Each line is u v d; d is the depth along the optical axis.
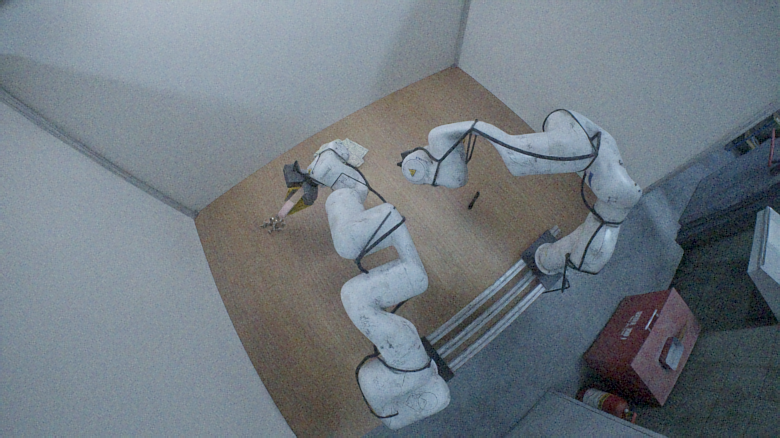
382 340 0.433
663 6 0.430
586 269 0.599
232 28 0.577
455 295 0.908
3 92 0.244
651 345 1.074
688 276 1.522
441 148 0.523
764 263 0.659
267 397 0.747
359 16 0.800
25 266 0.240
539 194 1.054
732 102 0.404
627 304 1.518
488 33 1.035
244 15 0.569
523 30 0.880
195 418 0.435
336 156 0.689
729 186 1.446
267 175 1.096
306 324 0.869
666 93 0.565
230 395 0.598
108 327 0.366
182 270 0.751
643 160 0.759
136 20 0.390
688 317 1.110
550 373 1.497
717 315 1.029
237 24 0.577
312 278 0.931
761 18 0.249
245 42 0.637
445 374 0.775
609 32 0.610
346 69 0.978
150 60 0.484
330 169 0.643
